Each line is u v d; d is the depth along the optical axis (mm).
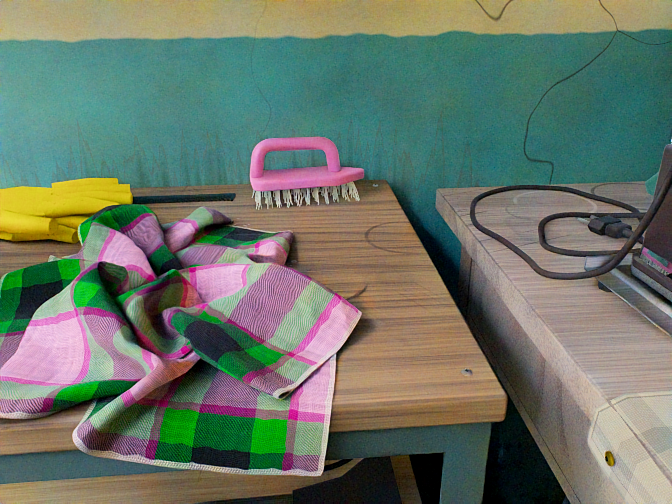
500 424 962
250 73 703
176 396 351
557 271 523
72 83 691
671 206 416
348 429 353
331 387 359
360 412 348
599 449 354
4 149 715
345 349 400
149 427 335
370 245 566
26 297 454
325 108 728
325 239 581
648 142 783
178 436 335
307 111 727
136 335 366
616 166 793
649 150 788
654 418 335
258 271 422
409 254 545
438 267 833
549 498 1041
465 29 704
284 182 655
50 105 698
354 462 645
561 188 731
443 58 715
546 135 767
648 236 442
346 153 753
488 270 562
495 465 998
